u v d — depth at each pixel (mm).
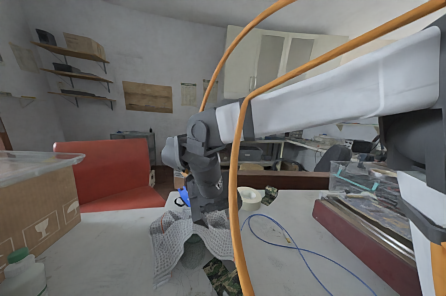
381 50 122
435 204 132
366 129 1955
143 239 466
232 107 190
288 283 357
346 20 2372
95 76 2321
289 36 2410
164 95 2584
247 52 2381
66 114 2576
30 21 2276
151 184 2040
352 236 448
